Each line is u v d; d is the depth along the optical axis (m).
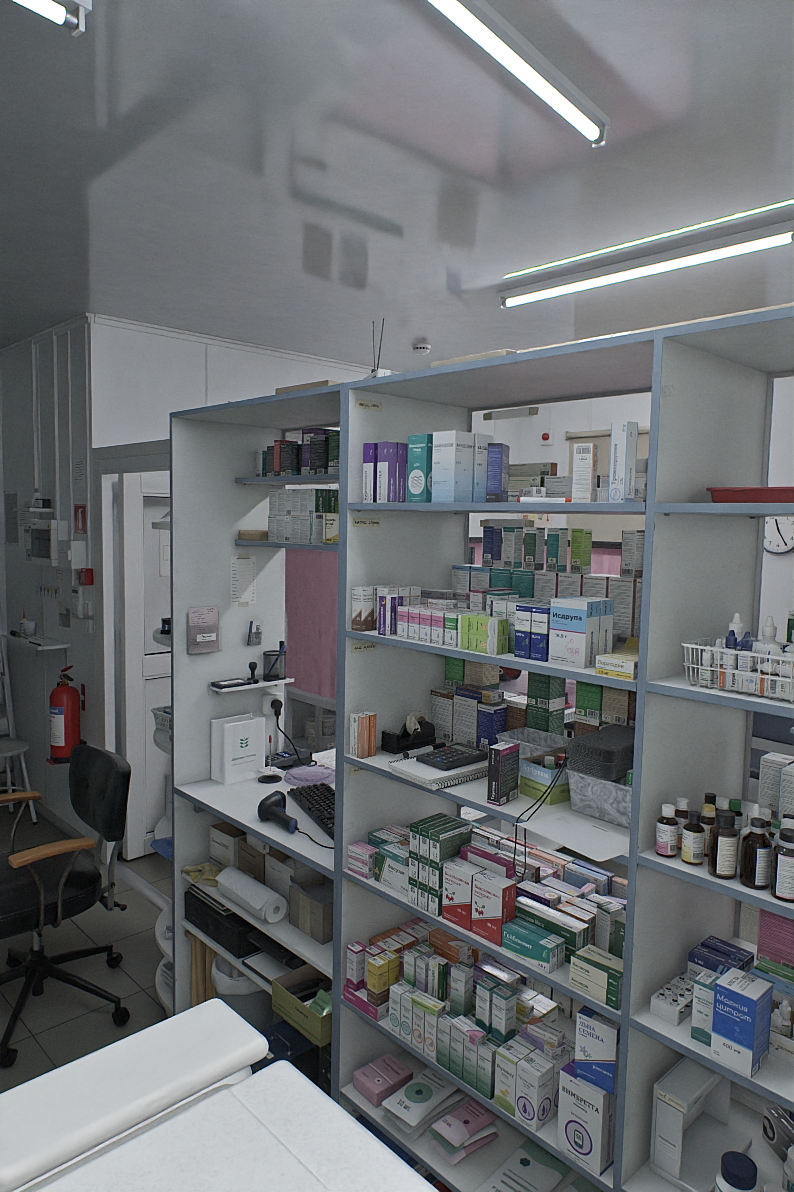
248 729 2.677
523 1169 1.781
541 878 1.822
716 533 1.481
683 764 1.466
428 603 1.799
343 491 1.899
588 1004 1.462
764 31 1.565
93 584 4.011
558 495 1.867
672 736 1.427
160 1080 0.400
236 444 2.655
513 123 1.947
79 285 3.413
